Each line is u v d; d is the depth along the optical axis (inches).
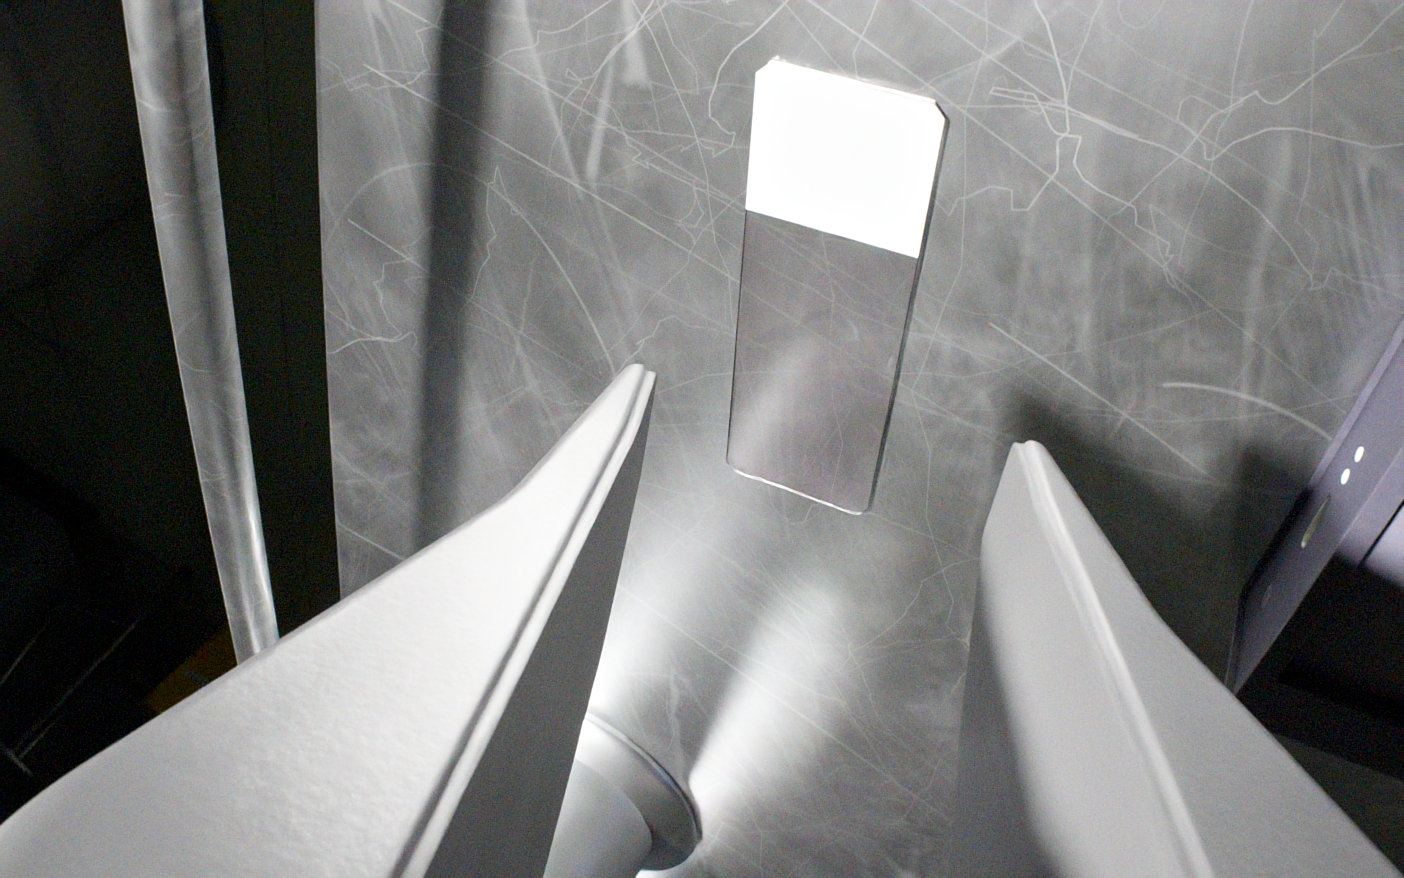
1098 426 6.36
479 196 7.42
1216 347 5.73
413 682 2.51
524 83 6.69
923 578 7.76
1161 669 2.98
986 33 5.28
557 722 3.41
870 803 9.79
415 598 2.77
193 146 5.82
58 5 47.64
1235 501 6.24
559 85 6.58
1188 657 3.05
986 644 4.01
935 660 8.23
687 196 6.67
